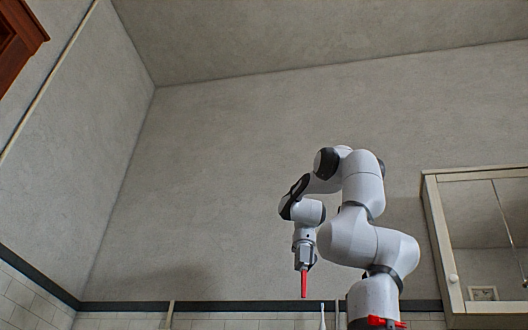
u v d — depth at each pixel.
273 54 2.764
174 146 2.633
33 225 1.824
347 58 2.739
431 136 2.226
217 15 2.580
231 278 1.974
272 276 1.933
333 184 1.426
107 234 2.312
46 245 1.891
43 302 1.835
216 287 1.963
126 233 2.286
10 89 1.758
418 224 1.929
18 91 1.800
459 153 2.120
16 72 1.770
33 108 1.822
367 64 2.702
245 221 2.157
